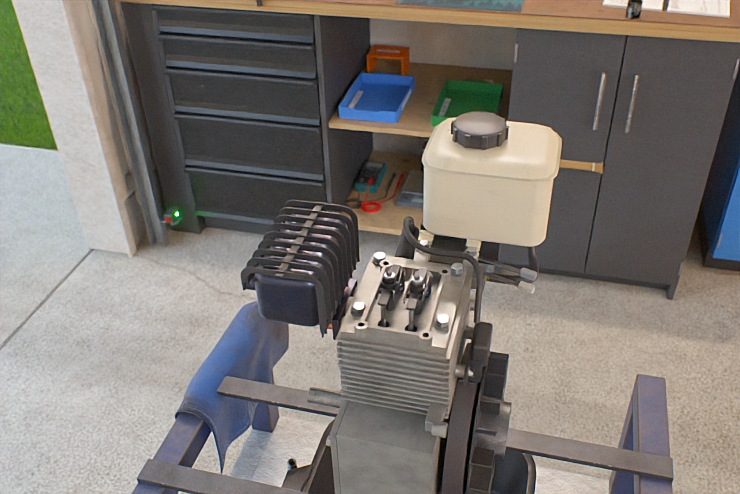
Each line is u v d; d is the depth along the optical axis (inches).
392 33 105.89
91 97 90.78
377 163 111.03
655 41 75.64
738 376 83.52
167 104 96.68
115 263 103.46
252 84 91.57
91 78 90.29
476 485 32.06
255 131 95.48
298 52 87.45
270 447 51.96
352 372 30.77
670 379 83.44
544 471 49.75
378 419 30.91
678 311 92.40
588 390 82.47
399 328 29.22
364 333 28.80
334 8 81.71
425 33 104.63
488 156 31.34
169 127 98.75
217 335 91.22
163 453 39.49
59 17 85.13
